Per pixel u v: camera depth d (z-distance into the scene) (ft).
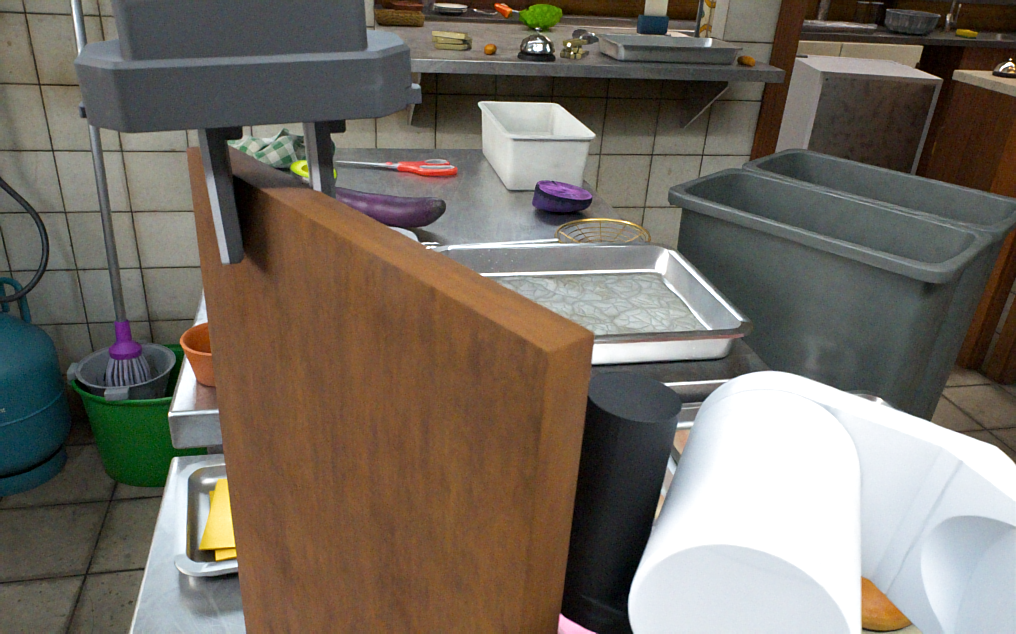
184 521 2.044
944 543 0.962
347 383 1.031
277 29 0.938
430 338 0.859
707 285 3.093
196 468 2.235
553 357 0.730
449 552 0.953
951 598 0.964
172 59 0.921
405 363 0.911
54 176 6.305
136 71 0.909
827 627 0.724
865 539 1.025
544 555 0.853
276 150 4.404
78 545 5.949
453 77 6.604
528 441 0.779
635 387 0.958
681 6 13.904
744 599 0.745
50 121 6.119
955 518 0.935
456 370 0.838
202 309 2.931
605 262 3.421
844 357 4.519
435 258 0.896
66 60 5.953
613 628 0.994
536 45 5.828
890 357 4.362
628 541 0.967
